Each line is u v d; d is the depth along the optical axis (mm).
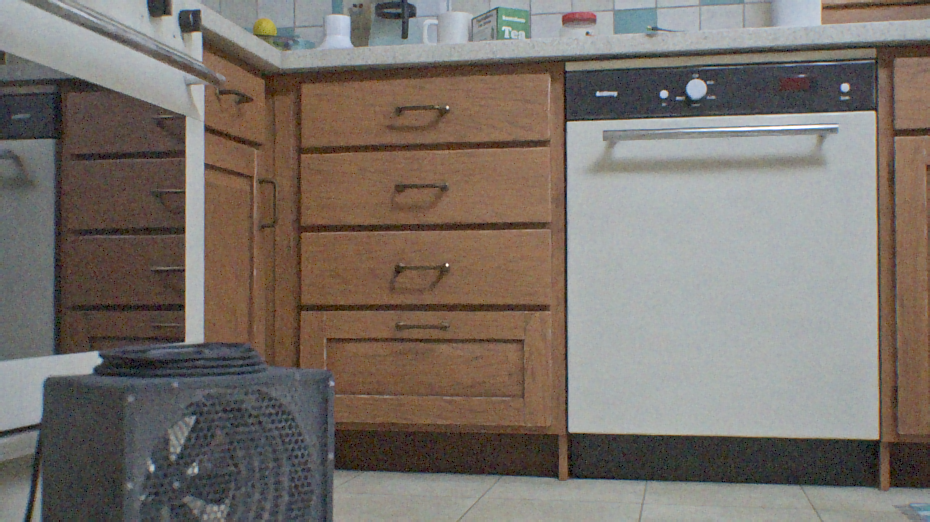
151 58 1731
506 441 2383
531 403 2278
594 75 2263
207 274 2069
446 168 2324
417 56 2311
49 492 1231
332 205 2372
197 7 1907
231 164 2179
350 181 2365
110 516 1156
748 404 2193
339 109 2373
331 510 1369
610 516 1939
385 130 2352
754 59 2206
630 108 2247
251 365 1300
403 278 2338
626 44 2225
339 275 2366
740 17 2794
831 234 2168
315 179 2381
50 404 1234
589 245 2262
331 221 2372
